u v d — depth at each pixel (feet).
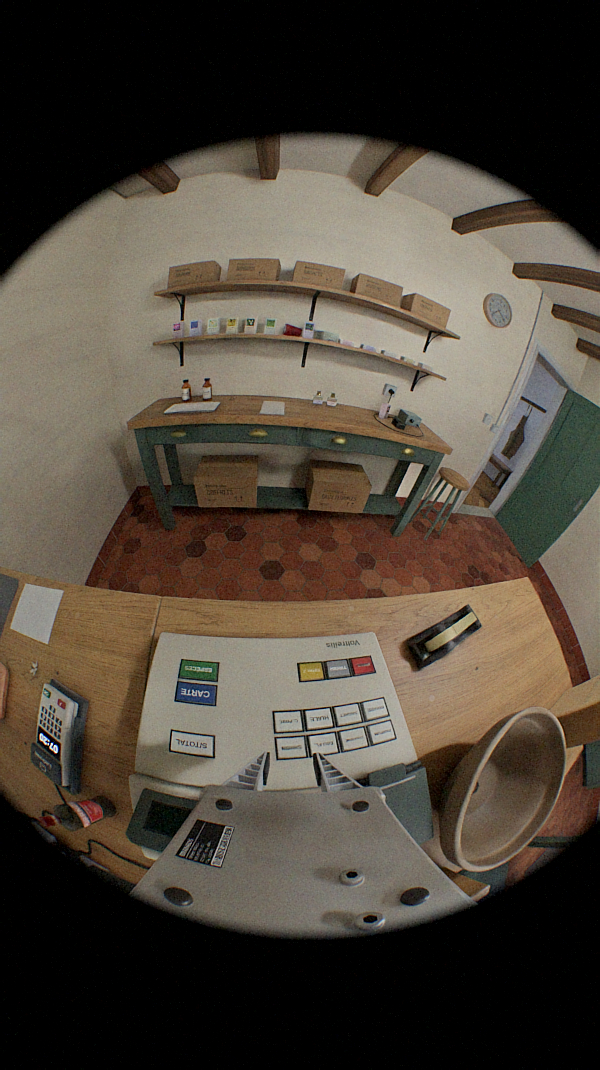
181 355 3.345
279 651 0.977
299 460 5.797
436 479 6.630
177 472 5.188
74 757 0.313
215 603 1.211
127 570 4.193
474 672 1.089
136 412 4.013
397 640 1.222
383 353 3.529
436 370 4.065
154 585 4.136
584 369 2.629
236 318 2.782
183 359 3.427
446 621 1.217
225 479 4.567
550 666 1.069
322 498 5.261
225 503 5.037
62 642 0.746
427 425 5.219
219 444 5.147
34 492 1.835
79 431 2.716
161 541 4.919
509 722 0.533
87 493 3.344
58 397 1.846
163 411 3.335
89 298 1.222
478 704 0.934
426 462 4.529
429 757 0.732
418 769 0.504
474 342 3.350
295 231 1.616
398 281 2.501
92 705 0.608
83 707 0.549
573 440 4.042
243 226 1.360
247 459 5.098
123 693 0.730
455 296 2.532
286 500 5.613
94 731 0.514
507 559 6.613
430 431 4.710
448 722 0.872
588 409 3.002
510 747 0.599
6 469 1.135
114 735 0.556
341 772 0.282
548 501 5.558
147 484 5.587
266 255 2.025
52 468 2.194
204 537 5.246
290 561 5.205
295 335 3.210
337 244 1.897
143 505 5.608
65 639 0.767
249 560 5.037
